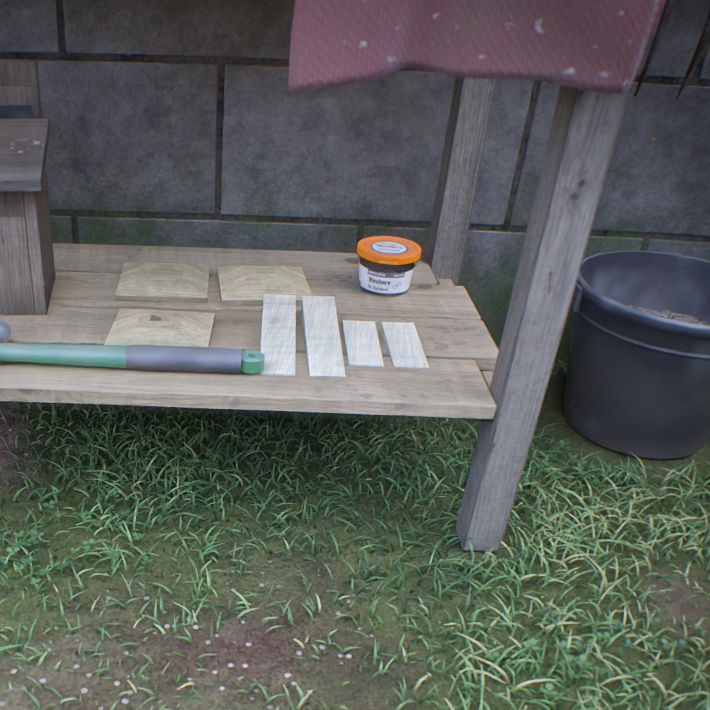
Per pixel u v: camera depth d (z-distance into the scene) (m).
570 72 0.653
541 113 1.194
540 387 0.874
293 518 1.052
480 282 1.351
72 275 1.163
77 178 1.275
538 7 0.637
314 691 0.831
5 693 0.818
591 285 1.241
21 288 1.031
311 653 0.873
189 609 0.920
